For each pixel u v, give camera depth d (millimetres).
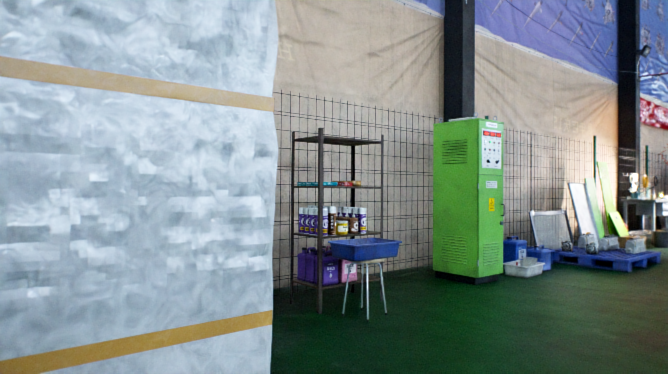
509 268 5235
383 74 5354
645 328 3276
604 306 3888
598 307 3853
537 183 7641
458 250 4851
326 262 3664
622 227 7997
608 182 8176
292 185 3896
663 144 11802
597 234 7517
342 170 4950
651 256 6019
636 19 9590
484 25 6614
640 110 10498
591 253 5992
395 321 3397
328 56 4833
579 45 8596
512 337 3051
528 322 3400
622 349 2838
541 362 2613
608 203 8018
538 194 7671
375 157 5269
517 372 2467
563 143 8240
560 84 8154
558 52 8107
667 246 7929
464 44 5752
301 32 4605
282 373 2428
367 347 2836
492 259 4823
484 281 4815
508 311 3702
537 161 7648
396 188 5494
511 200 7125
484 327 3268
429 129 5892
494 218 4852
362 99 5143
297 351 2757
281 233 4462
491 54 6794
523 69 7359
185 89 1338
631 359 2671
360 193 5117
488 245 4778
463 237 4802
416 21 5743
